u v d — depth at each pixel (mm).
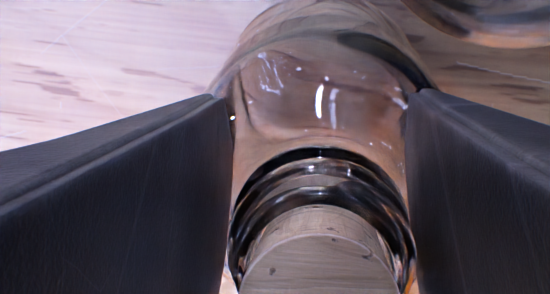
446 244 65
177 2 165
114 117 173
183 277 69
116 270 51
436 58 165
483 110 64
